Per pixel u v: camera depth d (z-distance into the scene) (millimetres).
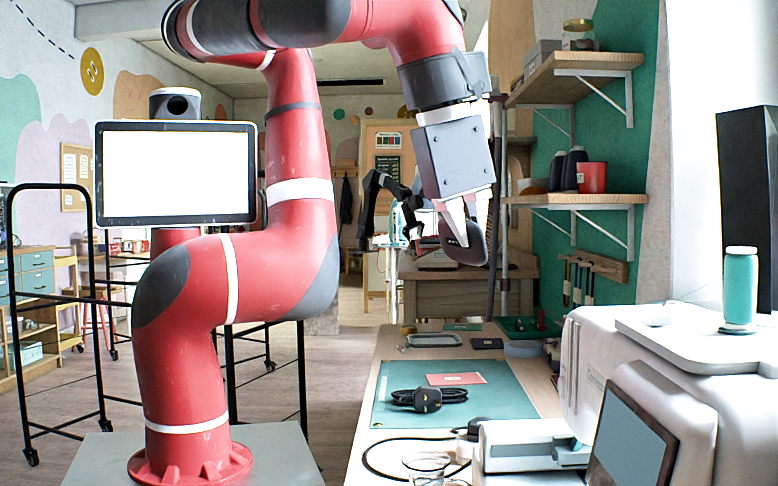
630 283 1365
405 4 637
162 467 895
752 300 398
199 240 862
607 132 1511
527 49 2495
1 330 3460
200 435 907
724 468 266
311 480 920
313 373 4147
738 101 1113
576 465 652
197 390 904
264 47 690
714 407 280
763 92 1110
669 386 322
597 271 1563
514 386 1257
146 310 837
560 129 1819
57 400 3386
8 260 2386
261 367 4295
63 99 4895
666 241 1159
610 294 1510
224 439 946
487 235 2234
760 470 262
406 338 1752
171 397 887
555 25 1998
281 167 943
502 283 2168
